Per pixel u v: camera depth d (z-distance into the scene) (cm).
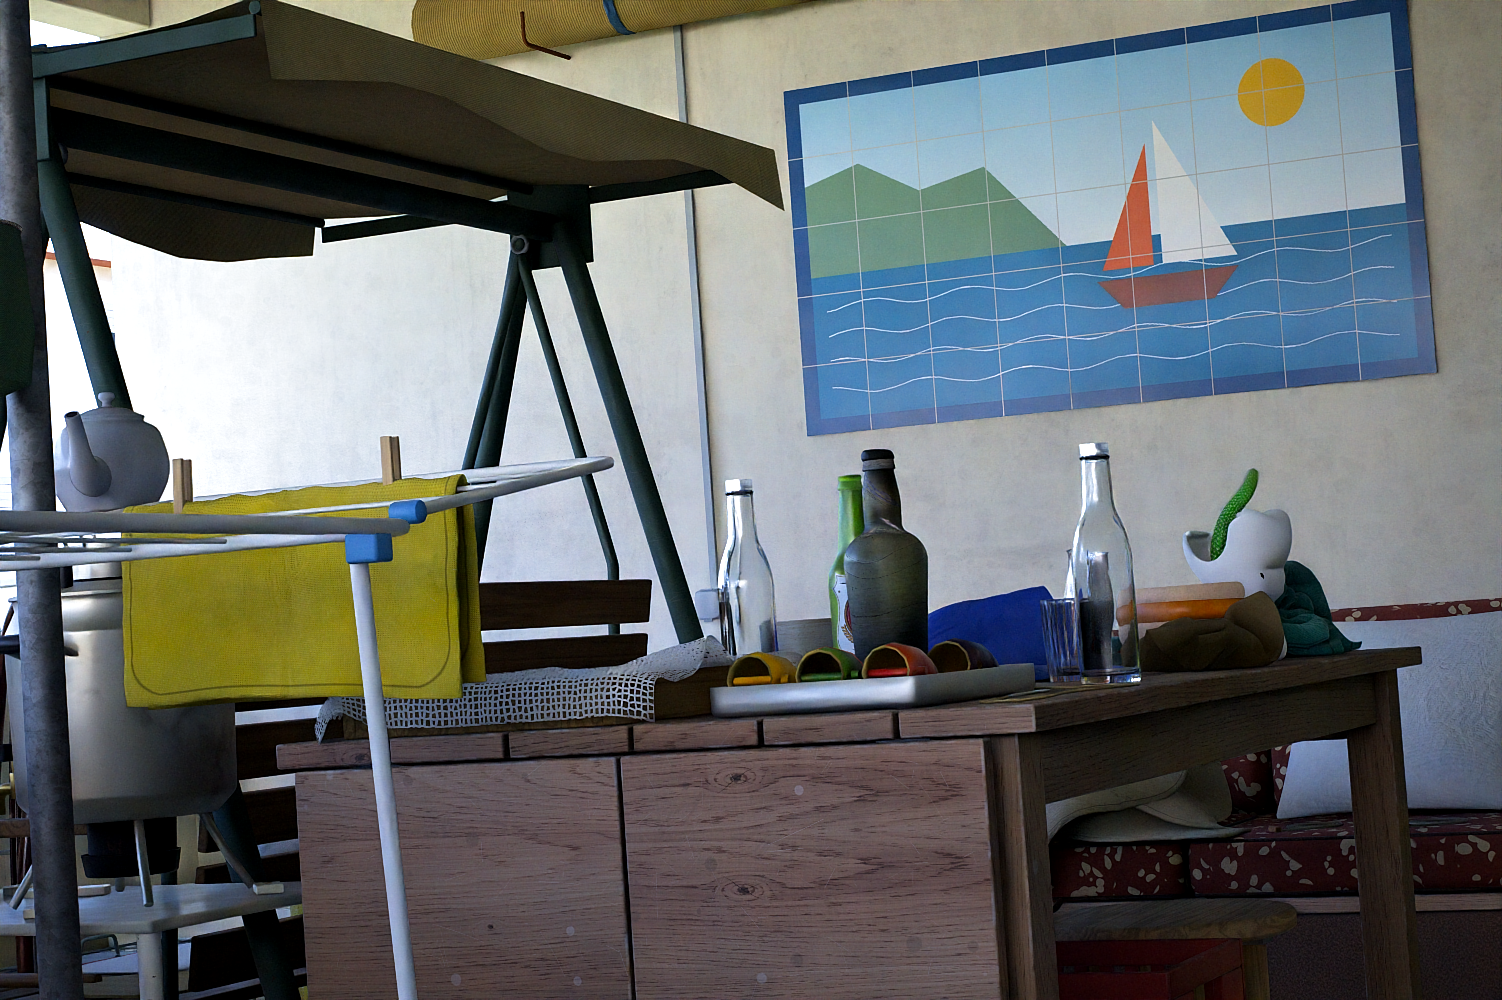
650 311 619.9
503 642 367.0
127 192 399.3
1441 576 543.9
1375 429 550.0
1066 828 503.7
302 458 659.2
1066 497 577.4
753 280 609.1
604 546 407.4
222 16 299.6
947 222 589.0
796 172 604.3
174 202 412.2
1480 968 469.1
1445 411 544.1
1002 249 583.6
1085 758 257.6
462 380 640.6
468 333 640.1
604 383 415.3
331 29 306.6
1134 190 571.4
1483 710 505.8
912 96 592.9
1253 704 309.9
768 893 240.5
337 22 308.0
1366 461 550.6
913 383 591.7
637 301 621.4
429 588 231.5
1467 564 541.8
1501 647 513.7
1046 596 328.9
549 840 249.9
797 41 605.6
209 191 406.7
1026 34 582.9
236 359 667.9
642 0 602.9
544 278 631.7
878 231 595.8
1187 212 566.5
